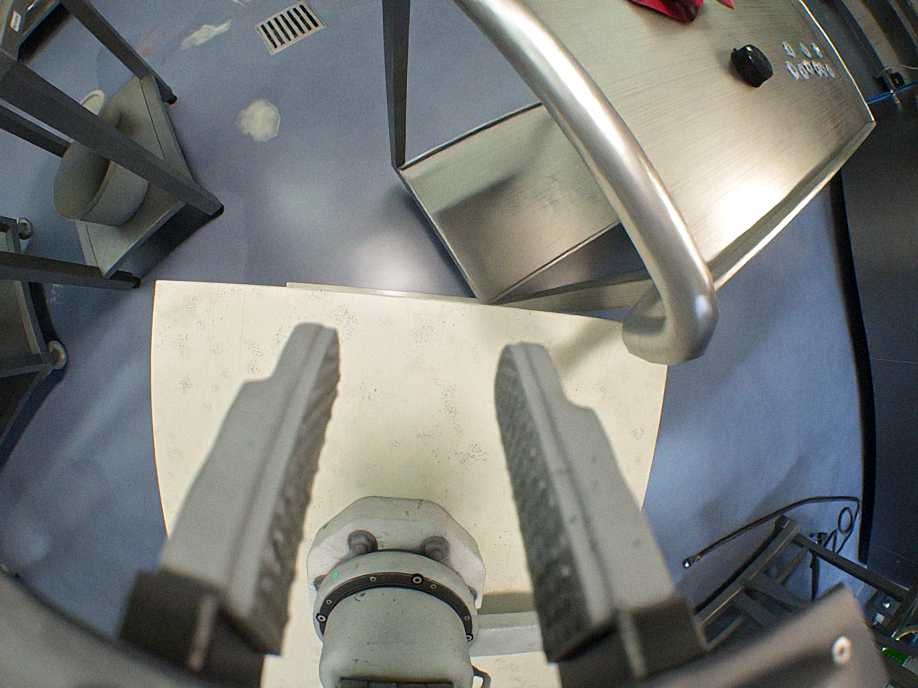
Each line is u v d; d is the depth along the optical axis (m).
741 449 1.195
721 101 0.243
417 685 0.175
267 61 0.903
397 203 0.990
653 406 0.391
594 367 0.379
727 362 1.159
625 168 0.130
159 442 0.323
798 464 1.267
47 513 0.841
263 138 0.925
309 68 0.925
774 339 1.193
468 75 0.991
